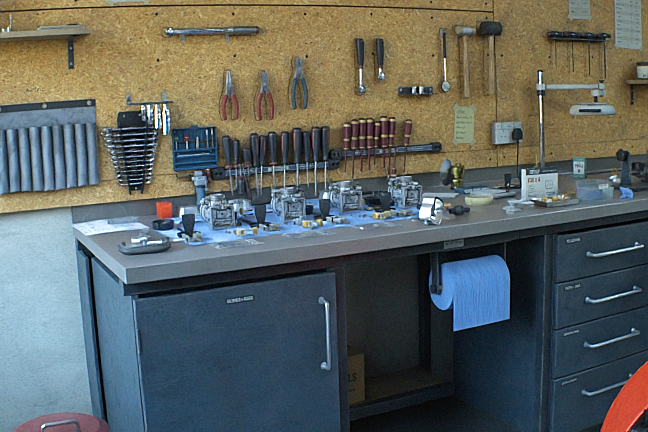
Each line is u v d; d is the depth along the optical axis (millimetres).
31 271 2642
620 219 2773
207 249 2125
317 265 2224
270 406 2175
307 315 2200
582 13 3633
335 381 2262
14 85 2520
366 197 2878
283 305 2163
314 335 2216
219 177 2868
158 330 2007
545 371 2672
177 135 2802
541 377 2670
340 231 2332
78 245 2644
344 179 3130
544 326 2646
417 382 3192
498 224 2434
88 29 2475
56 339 2703
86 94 2639
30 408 2676
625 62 3801
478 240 2475
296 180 3036
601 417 2810
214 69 2843
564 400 2703
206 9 2805
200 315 2056
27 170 2537
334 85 3070
